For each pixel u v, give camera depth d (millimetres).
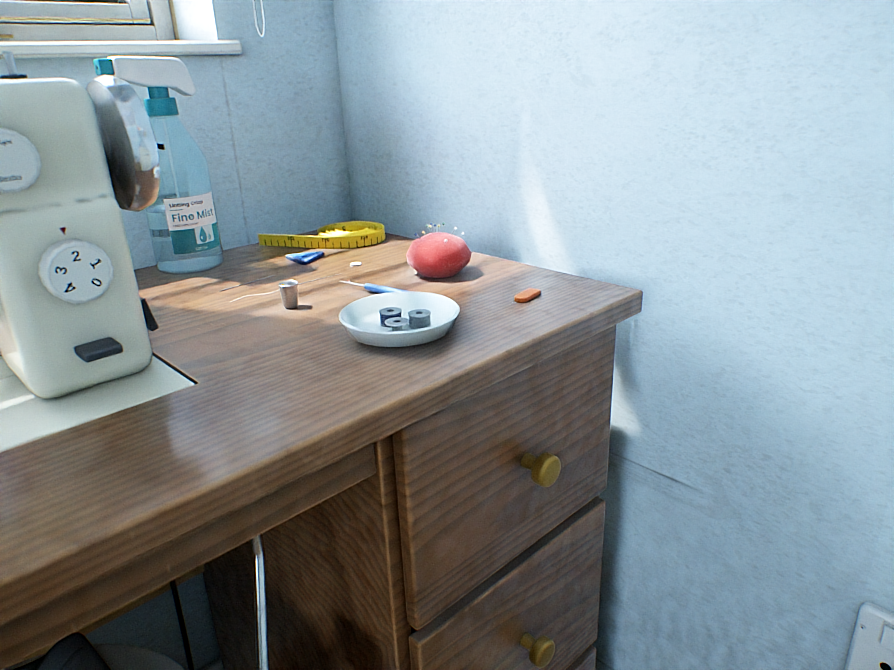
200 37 889
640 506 813
